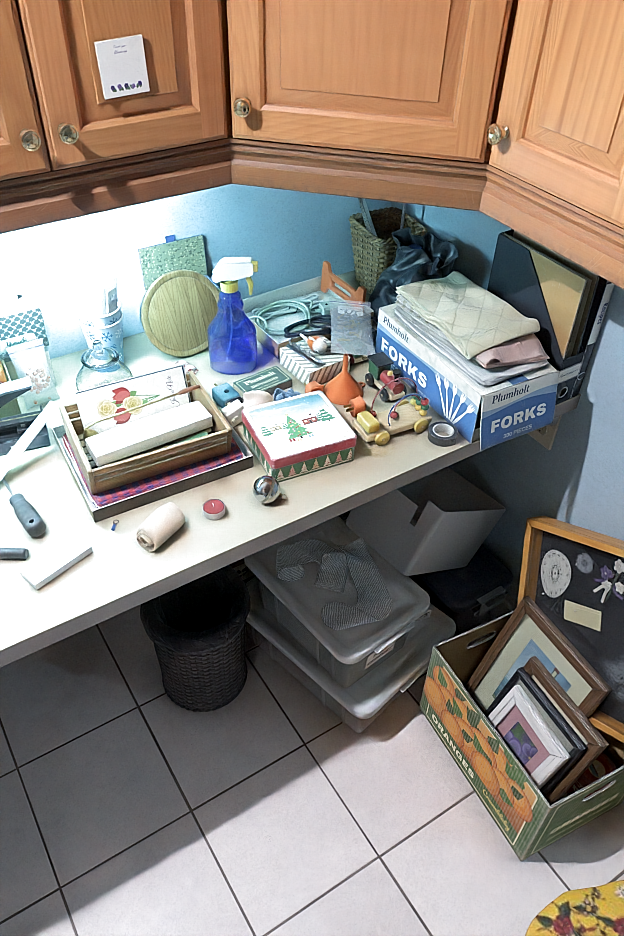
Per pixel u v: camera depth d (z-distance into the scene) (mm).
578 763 1608
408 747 1857
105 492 1316
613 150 974
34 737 1857
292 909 1585
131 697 1943
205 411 1399
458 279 1583
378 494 1401
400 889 1619
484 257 1702
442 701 1792
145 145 1158
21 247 1477
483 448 1447
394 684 1801
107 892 1602
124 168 1173
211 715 1911
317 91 1150
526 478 1847
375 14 1065
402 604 1748
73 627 1158
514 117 1085
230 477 1384
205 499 1340
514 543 1981
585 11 936
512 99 1077
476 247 1713
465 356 1414
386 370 1564
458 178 1206
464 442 1471
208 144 1222
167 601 1855
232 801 1750
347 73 1124
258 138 1219
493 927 1567
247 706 1931
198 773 1798
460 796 1770
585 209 1041
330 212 1834
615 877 1646
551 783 1644
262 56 1137
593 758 1582
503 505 1964
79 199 1162
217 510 1300
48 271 1536
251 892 1608
